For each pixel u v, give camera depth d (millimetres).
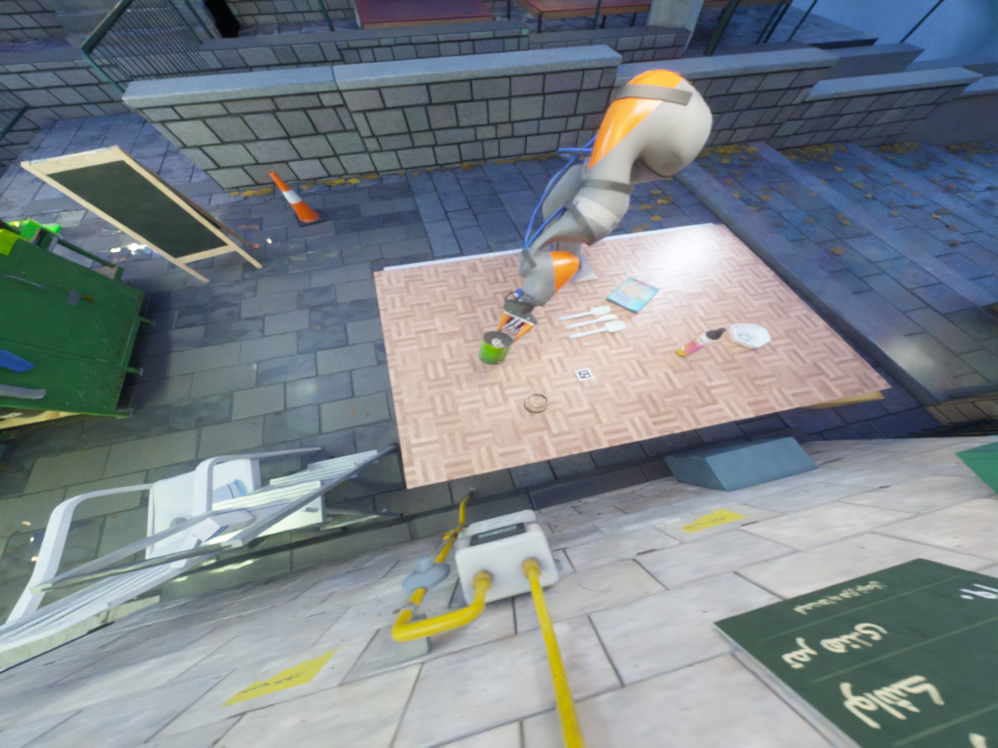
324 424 1708
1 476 1567
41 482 1554
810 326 1098
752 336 1068
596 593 541
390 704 388
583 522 992
